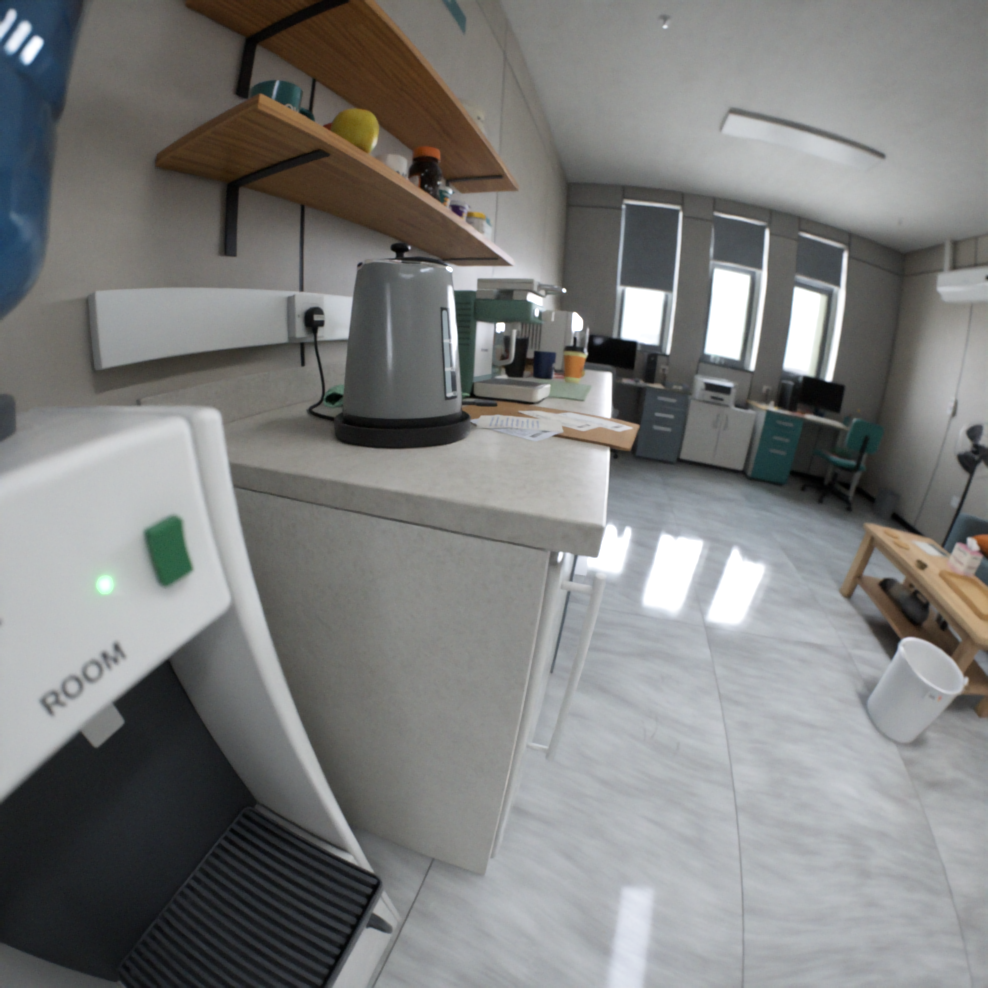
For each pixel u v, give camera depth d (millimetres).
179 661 253
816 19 526
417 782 546
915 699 782
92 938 128
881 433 2527
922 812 575
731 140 1854
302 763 248
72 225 254
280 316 618
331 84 502
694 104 1567
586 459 445
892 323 2720
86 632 100
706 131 1845
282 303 613
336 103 556
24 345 254
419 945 526
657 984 422
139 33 172
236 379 566
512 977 469
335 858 318
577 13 989
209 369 537
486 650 375
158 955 172
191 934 197
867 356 2991
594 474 397
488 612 355
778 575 1879
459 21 780
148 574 127
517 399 775
